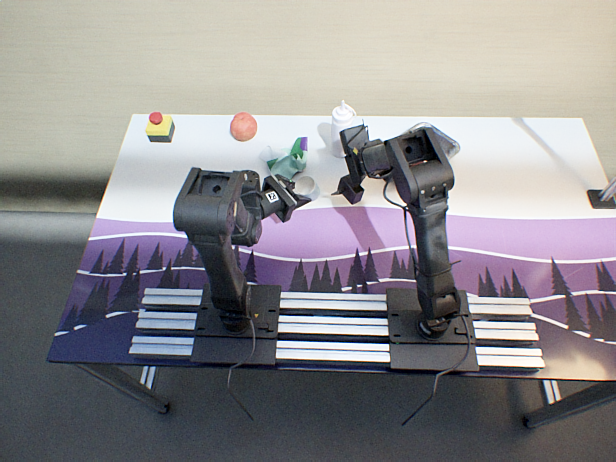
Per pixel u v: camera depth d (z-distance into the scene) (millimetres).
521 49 1290
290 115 1556
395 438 1612
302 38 1295
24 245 2096
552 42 1266
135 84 1473
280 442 1615
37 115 1619
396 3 1191
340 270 1119
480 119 1387
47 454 1615
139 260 1150
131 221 1216
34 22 1295
